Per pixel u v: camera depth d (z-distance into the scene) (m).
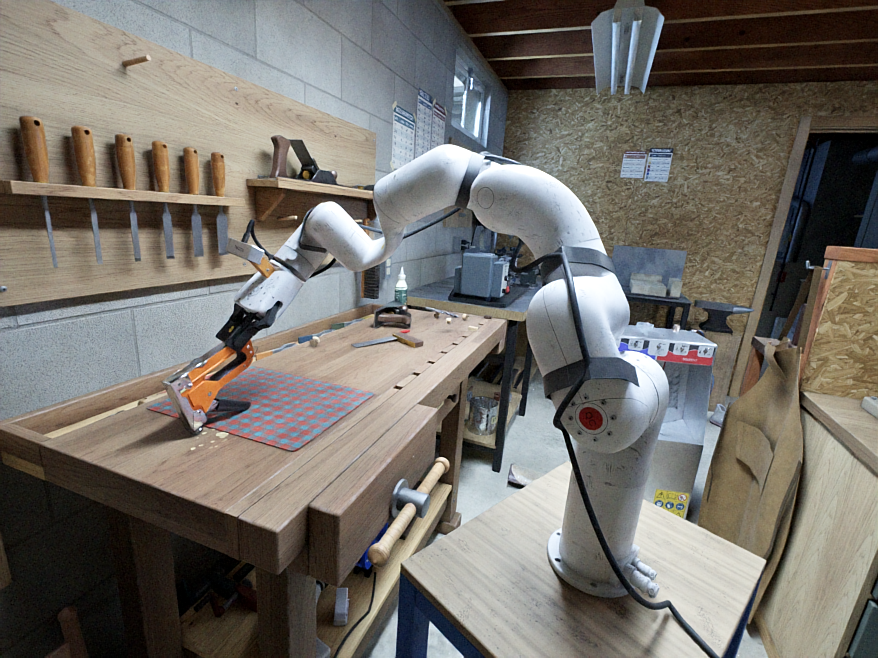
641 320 3.652
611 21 2.184
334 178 1.427
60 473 0.697
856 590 0.999
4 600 0.811
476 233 3.376
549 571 0.604
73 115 0.780
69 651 0.736
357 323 1.575
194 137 1.007
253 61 1.151
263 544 0.562
